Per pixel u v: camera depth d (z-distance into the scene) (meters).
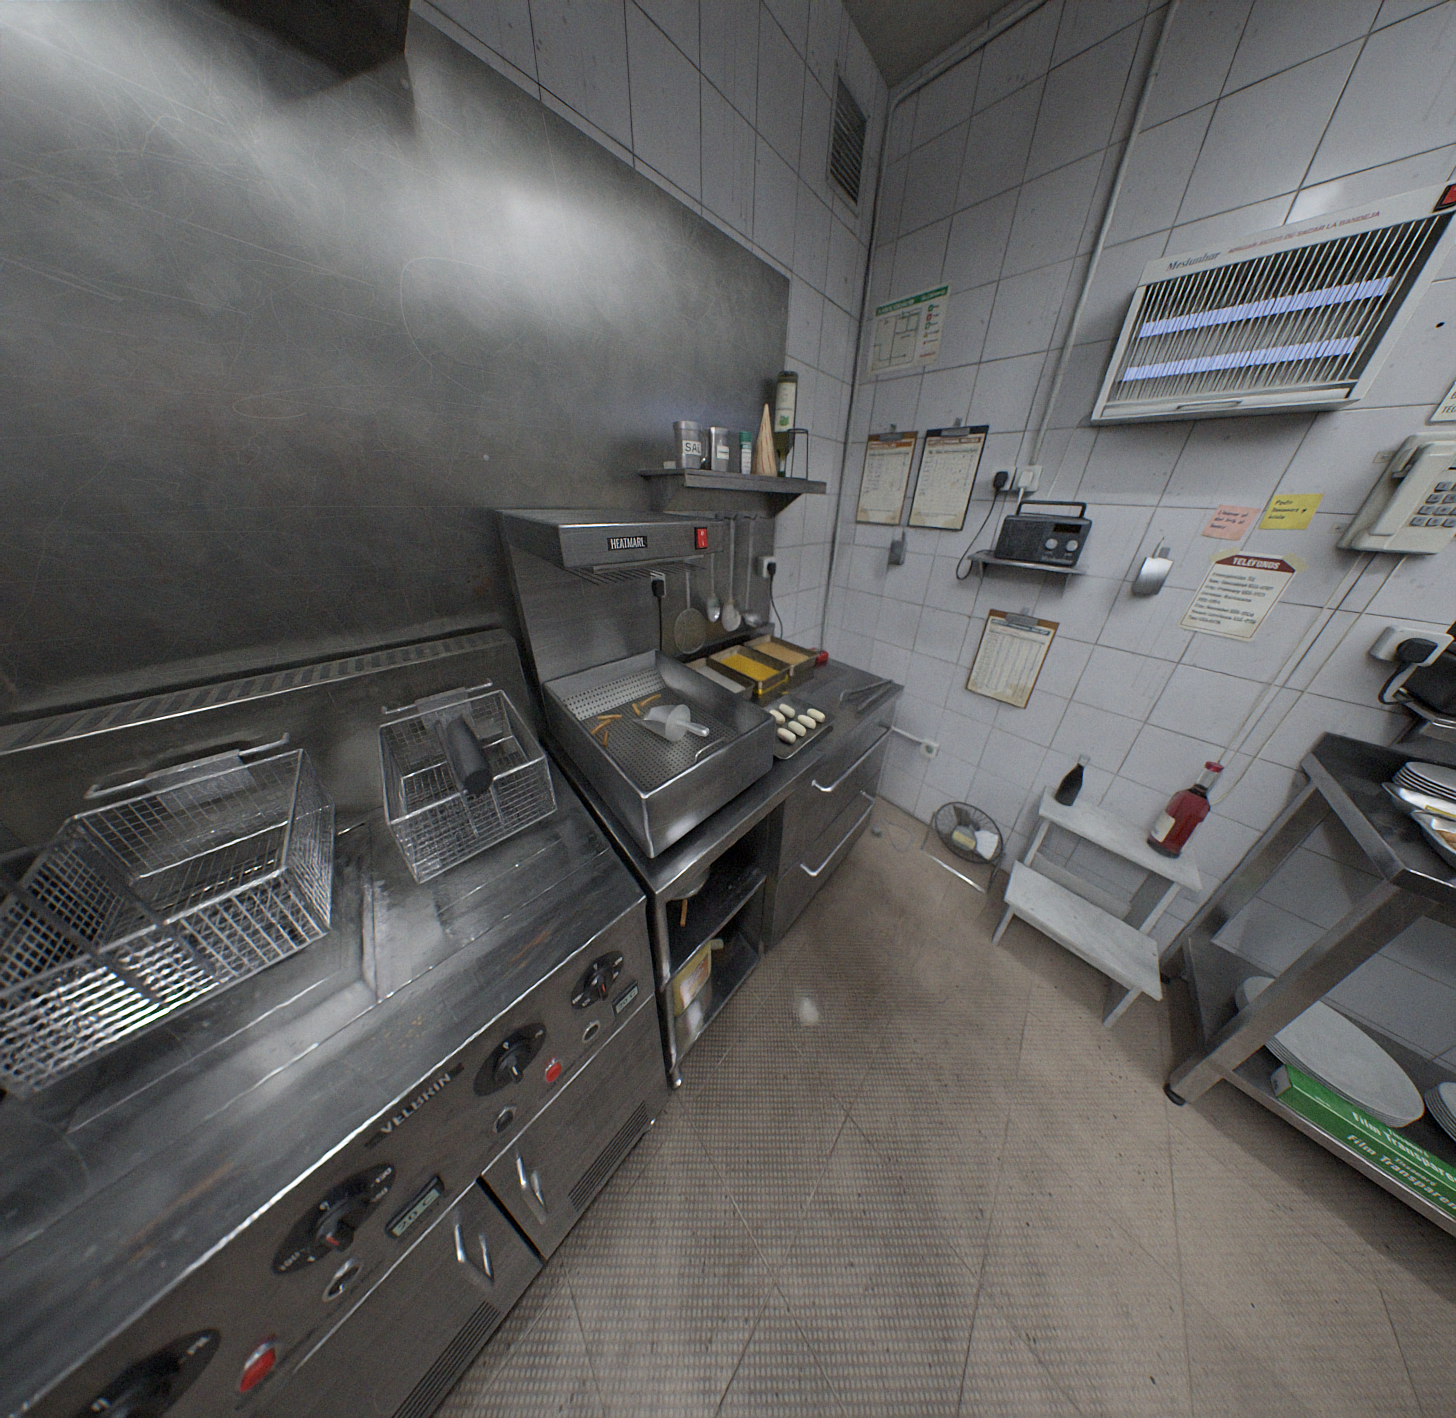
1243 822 1.100
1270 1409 0.677
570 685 0.907
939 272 1.274
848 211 1.271
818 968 1.286
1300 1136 0.980
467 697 0.721
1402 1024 0.988
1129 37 0.897
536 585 0.793
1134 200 0.953
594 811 0.734
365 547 0.667
